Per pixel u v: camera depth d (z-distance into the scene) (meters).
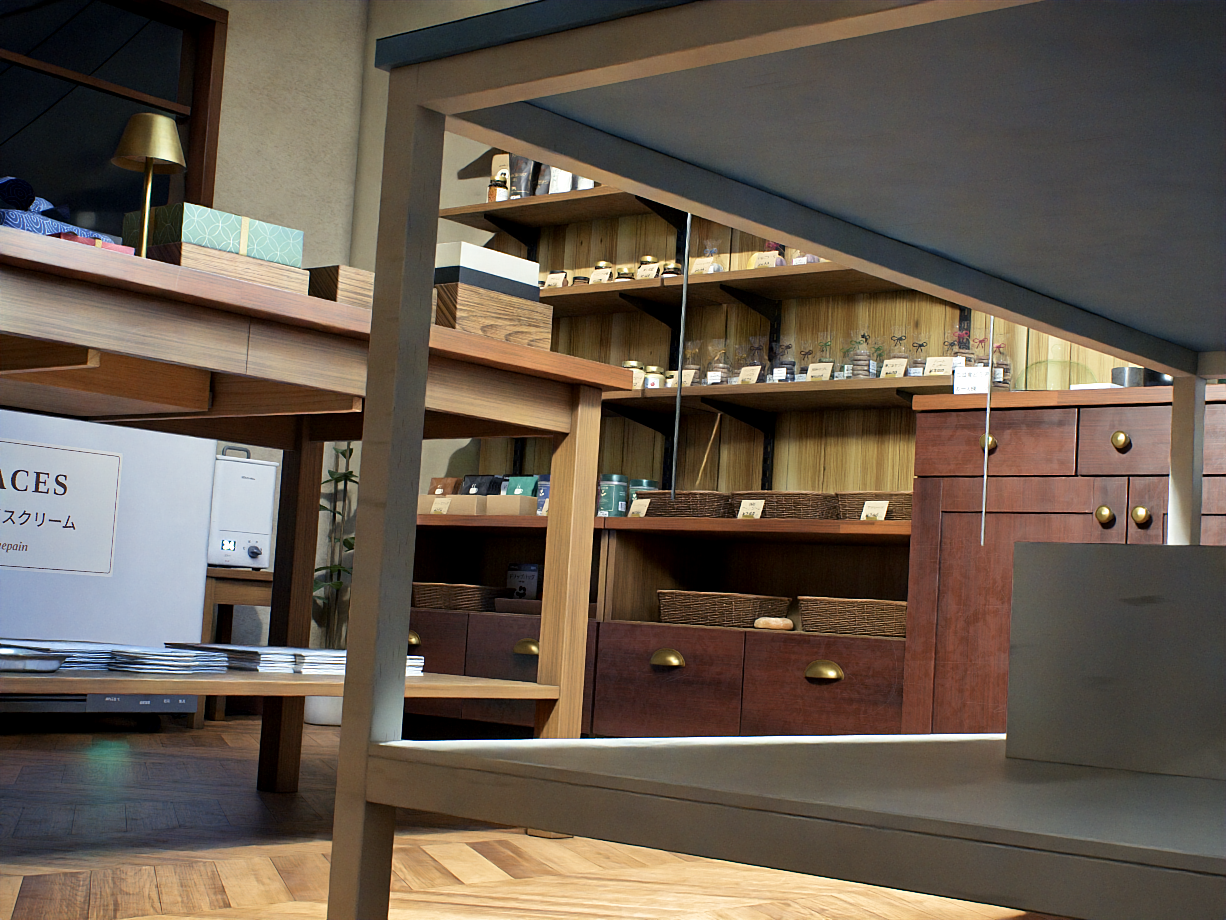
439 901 2.192
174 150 2.336
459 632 4.682
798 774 1.507
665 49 1.441
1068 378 4.154
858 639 3.916
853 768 1.615
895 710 3.839
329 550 5.741
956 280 2.347
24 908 1.969
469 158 5.526
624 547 4.431
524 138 1.735
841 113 1.710
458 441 5.425
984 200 2.010
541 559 5.132
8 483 4.176
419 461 1.627
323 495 5.740
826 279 4.370
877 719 3.864
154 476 4.484
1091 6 1.385
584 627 2.937
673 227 4.951
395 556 1.604
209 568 4.802
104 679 2.249
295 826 2.836
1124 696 1.826
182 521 4.546
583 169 1.824
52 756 3.752
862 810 1.249
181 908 2.031
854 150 1.837
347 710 1.600
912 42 1.494
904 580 4.373
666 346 4.921
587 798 1.410
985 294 2.403
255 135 5.545
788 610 4.392
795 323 4.660
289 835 2.722
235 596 4.884
